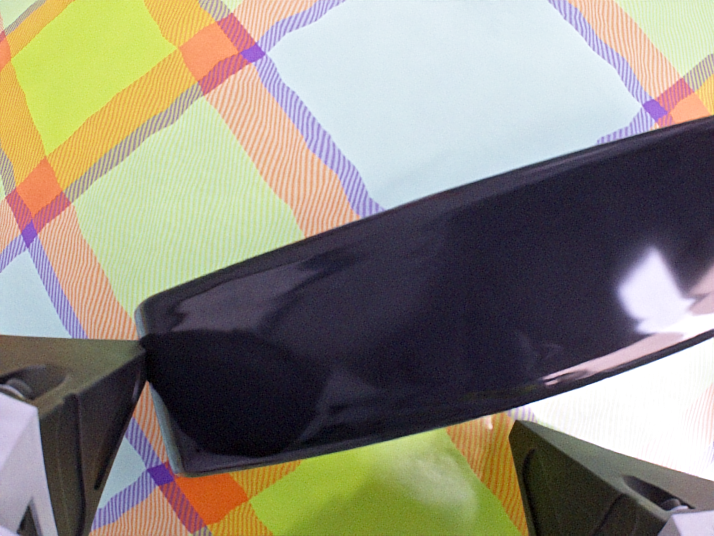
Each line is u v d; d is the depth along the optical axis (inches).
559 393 3.53
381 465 5.83
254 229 6.27
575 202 3.60
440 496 5.75
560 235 3.60
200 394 4.20
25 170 6.61
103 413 3.47
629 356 3.43
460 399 3.64
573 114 6.21
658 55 6.25
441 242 3.75
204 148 6.44
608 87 6.23
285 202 6.29
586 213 3.58
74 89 6.72
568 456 4.07
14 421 2.13
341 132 6.35
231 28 6.65
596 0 6.41
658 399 5.71
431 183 6.21
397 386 3.76
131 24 6.79
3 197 6.59
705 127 3.49
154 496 5.93
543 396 3.53
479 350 3.63
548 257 3.60
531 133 6.21
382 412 3.77
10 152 6.68
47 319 6.30
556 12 6.41
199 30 6.68
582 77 6.27
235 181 6.36
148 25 6.76
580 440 4.71
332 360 3.89
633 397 5.74
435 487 5.76
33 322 6.31
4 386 2.47
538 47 6.35
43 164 6.60
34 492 2.24
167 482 5.95
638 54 6.27
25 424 2.14
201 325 4.22
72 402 2.89
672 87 6.18
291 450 3.93
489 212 3.70
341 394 3.86
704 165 3.47
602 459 4.10
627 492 3.25
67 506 2.87
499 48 6.38
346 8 6.58
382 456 5.85
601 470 3.75
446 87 6.35
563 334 3.53
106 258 6.35
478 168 6.20
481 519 5.68
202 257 6.27
